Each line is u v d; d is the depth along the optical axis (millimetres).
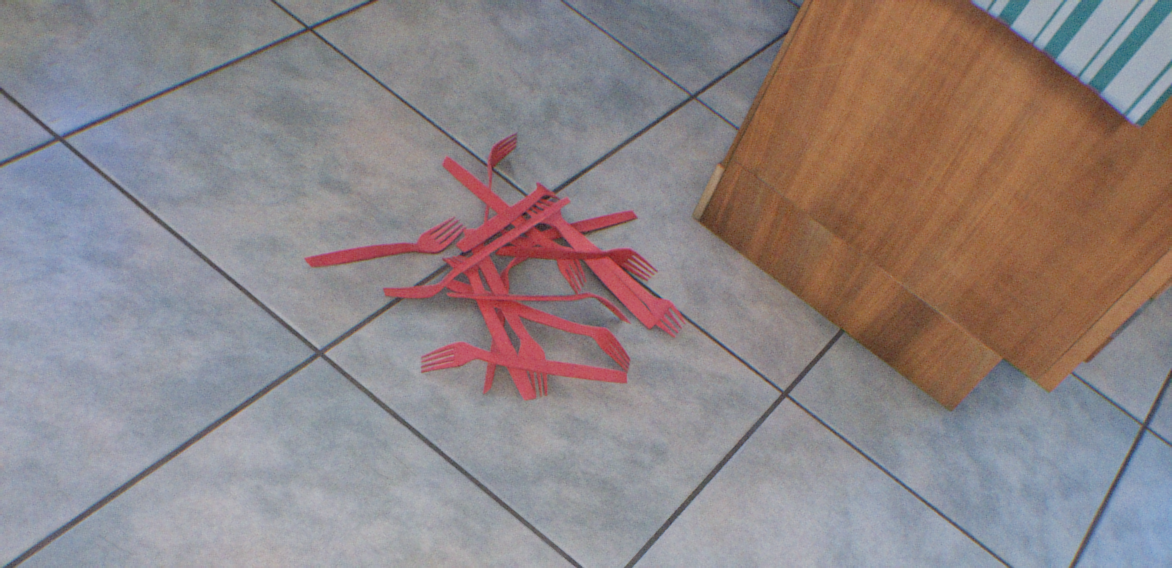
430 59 1252
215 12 1188
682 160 1286
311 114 1145
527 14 1356
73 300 934
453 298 1062
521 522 947
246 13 1203
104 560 818
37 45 1084
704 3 1490
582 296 1067
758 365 1136
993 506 1124
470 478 956
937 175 1036
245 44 1175
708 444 1056
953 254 1074
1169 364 1348
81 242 970
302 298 1008
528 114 1249
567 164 1221
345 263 1046
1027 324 1072
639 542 969
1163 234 948
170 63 1125
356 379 977
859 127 1054
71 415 875
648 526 981
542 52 1322
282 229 1047
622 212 1200
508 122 1231
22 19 1098
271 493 889
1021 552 1100
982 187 1018
